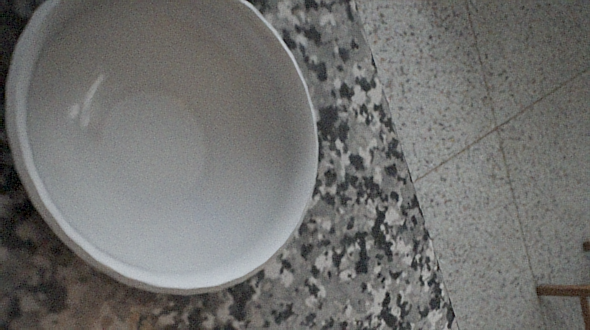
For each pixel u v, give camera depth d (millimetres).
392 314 228
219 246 158
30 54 113
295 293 196
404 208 226
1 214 138
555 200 2034
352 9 200
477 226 1763
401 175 223
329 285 205
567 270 2136
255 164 165
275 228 158
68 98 134
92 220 138
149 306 164
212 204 162
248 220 163
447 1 1578
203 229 158
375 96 210
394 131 219
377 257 219
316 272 201
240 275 147
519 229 1909
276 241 154
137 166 151
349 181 207
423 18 1525
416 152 1559
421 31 1525
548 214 2014
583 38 2046
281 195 163
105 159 145
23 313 143
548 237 2029
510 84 1798
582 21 2031
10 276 141
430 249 238
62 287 148
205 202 161
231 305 181
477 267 1783
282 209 161
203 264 152
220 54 154
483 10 1679
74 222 132
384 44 1446
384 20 1439
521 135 1863
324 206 200
